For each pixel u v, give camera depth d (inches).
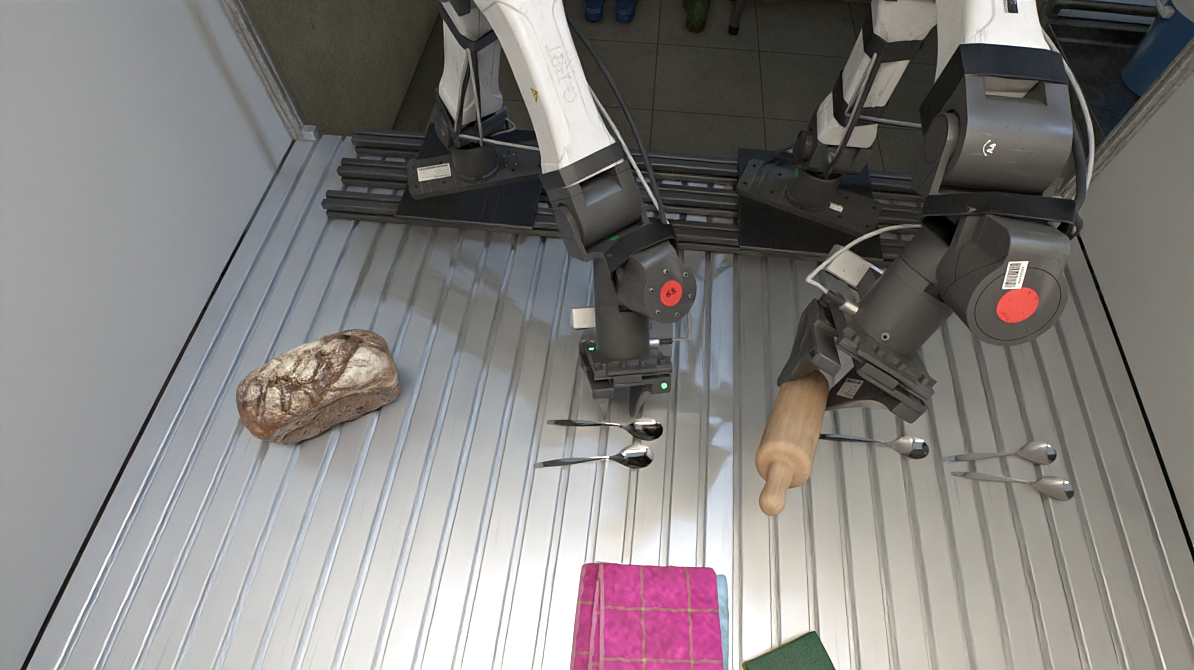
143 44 26.29
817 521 26.63
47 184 22.61
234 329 31.28
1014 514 27.19
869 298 18.07
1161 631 24.39
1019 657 23.91
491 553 25.80
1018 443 28.57
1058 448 28.46
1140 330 30.22
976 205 14.79
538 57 19.77
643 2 99.62
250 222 47.13
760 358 30.76
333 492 27.03
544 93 20.23
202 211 31.12
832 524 26.57
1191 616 24.69
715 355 30.82
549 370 30.81
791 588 25.21
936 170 15.54
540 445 28.28
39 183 22.29
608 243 23.11
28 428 22.80
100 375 25.88
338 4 66.19
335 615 24.46
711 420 29.02
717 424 28.92
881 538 26.60
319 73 63.72
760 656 23.11
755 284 33.10
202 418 28.74
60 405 24.09
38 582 23.72
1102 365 30.82
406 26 85.24
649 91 88.03
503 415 29.07
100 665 23.57
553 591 25.06
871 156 81.80
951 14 16.81
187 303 30.71
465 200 34.04
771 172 34.88
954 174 15.31
